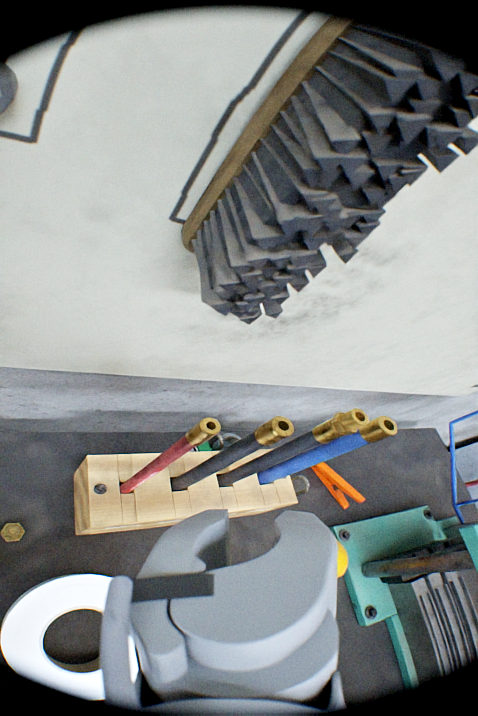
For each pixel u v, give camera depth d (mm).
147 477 340
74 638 353
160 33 119
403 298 329
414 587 514
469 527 416
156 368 370
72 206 189
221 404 595
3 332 274
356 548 572
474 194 225
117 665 79
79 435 508
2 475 430
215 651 93
